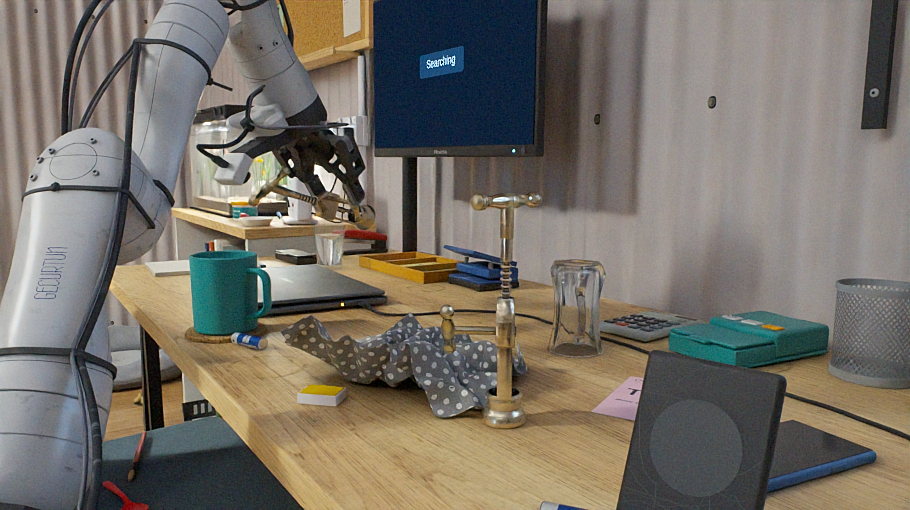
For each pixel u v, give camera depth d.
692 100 1.008
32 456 0.467
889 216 0.795
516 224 1.365
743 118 0.946
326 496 0.462
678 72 1.029
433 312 1.007
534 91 1.034
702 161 1.013
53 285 0.524
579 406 0.633
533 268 1.355
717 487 0.341
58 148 0.583
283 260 1.533
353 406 0.628
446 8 1.213
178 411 2.681
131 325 3.485
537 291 1.196
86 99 3.247
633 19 1.104
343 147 0.869
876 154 0.815
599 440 0.555
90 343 0.521
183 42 0.685
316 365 0.753
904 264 0.785
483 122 1.145
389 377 0.647
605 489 0.472
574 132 1.210
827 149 0.850
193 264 0.845
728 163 0.962
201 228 2.340
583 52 1.184
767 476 0.331
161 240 3.508
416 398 0.651
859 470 0.504
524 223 1.352
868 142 0.820
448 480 0.483
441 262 1.458
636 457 0.371
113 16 3.275
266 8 0.786
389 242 1.816
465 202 1.532
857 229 0.836
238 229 1.671
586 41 1.179
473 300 1.114
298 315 0.996
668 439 0.362
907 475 0.497
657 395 0.372
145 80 0.678
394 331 0.766
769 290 0.924
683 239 1.038
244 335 0.823
